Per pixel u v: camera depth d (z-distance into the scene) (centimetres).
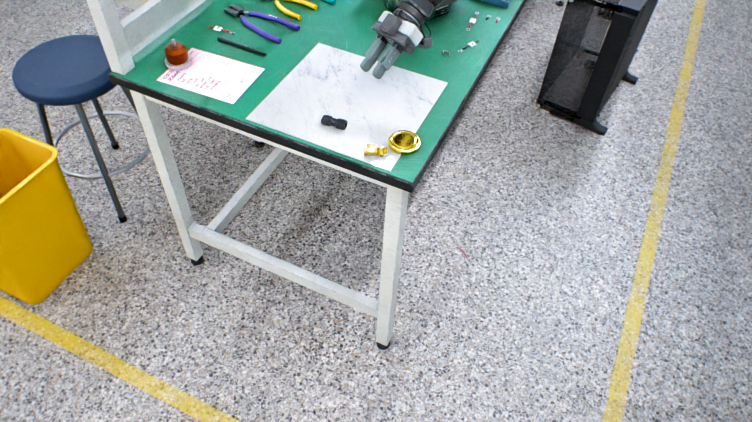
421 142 128.6
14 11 302.1
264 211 219.2
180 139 243.4
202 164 234.3
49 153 175.0
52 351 180.0
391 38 126.2
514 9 165.9
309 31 155.6
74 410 168.4
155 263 202.5
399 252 147.4
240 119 131.8
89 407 169.1
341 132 129.6
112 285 196.1
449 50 151.8
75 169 230.4
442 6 155.6
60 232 186.2
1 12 301.1
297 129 129.8
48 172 171.9
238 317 189.7
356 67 145.4
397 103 136.7
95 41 192.6
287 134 129.0
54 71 181.6
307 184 228.9
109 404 169.8
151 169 231.6
